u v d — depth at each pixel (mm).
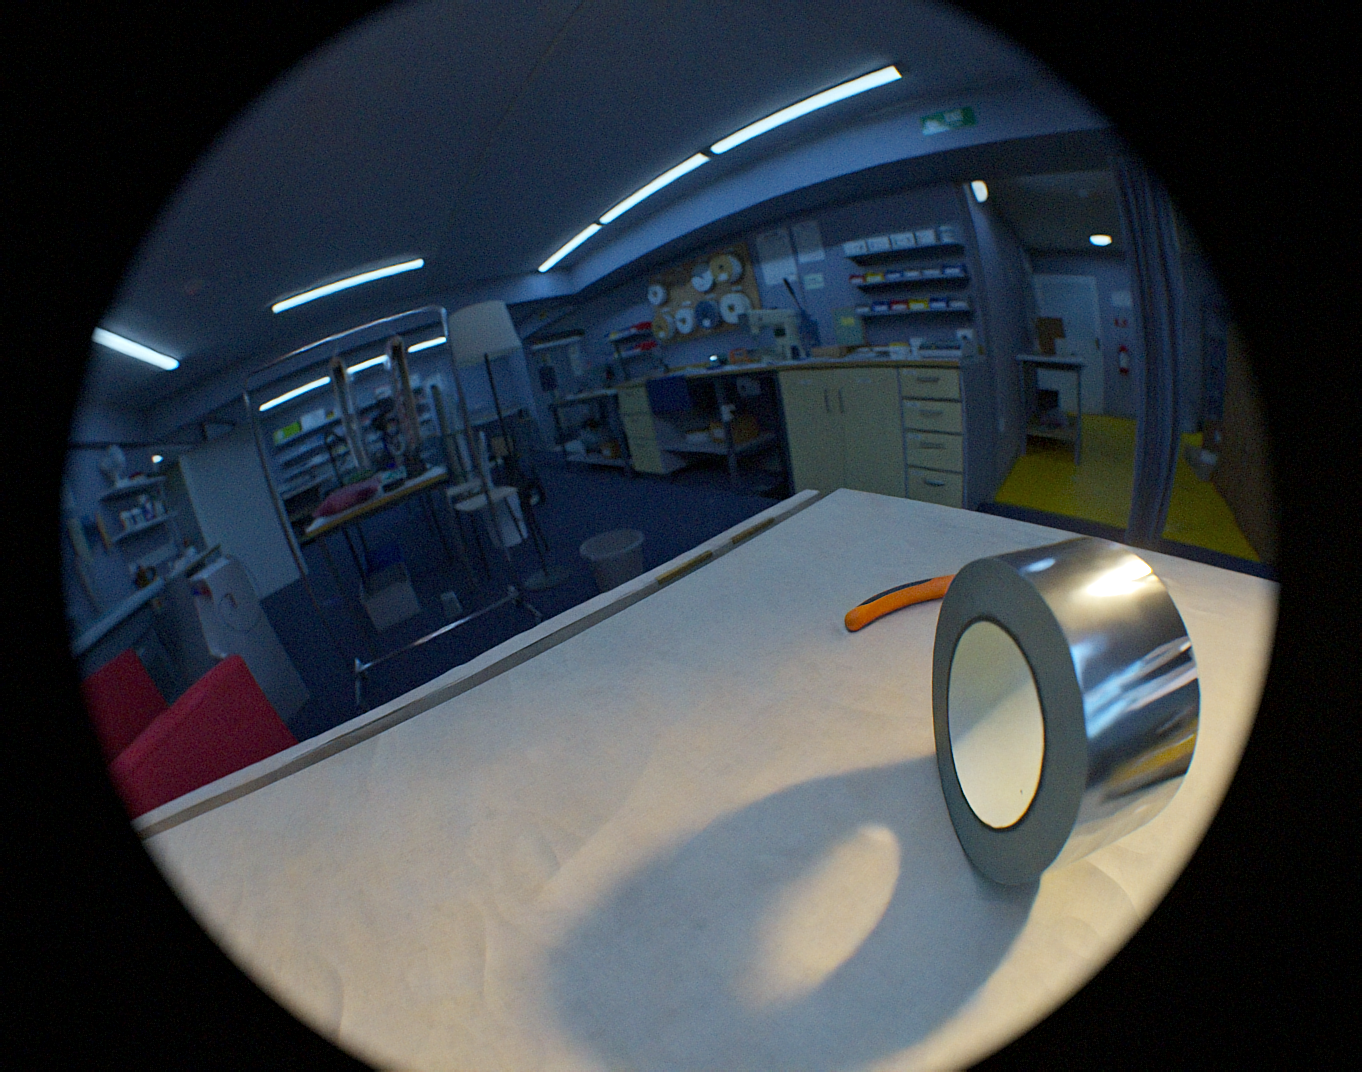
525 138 1333
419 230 1922
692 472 4021
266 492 3386
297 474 5469
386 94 684
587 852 163
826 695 231
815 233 2350
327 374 4520
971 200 1737
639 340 4272
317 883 127
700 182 2329
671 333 3778
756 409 3510
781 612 318
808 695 235
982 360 1826
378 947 102
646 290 3891
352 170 1015
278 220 1031
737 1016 81
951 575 280
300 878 127
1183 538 1206
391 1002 78
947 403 1706
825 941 103
